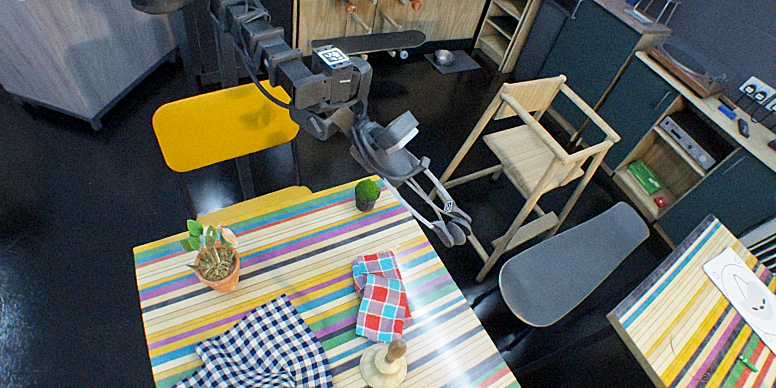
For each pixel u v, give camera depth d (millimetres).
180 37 2305
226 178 1640
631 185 2055
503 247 1370
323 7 2021
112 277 1225
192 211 971
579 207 1973
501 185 1957
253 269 649
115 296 1184
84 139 1599
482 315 1458
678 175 2048
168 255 625
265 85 865
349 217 765
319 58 441
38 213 1303
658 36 1809
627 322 719
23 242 1214
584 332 1479
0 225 1234
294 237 709
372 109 2148
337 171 1798
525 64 2587
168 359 513
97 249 1276
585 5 1932
